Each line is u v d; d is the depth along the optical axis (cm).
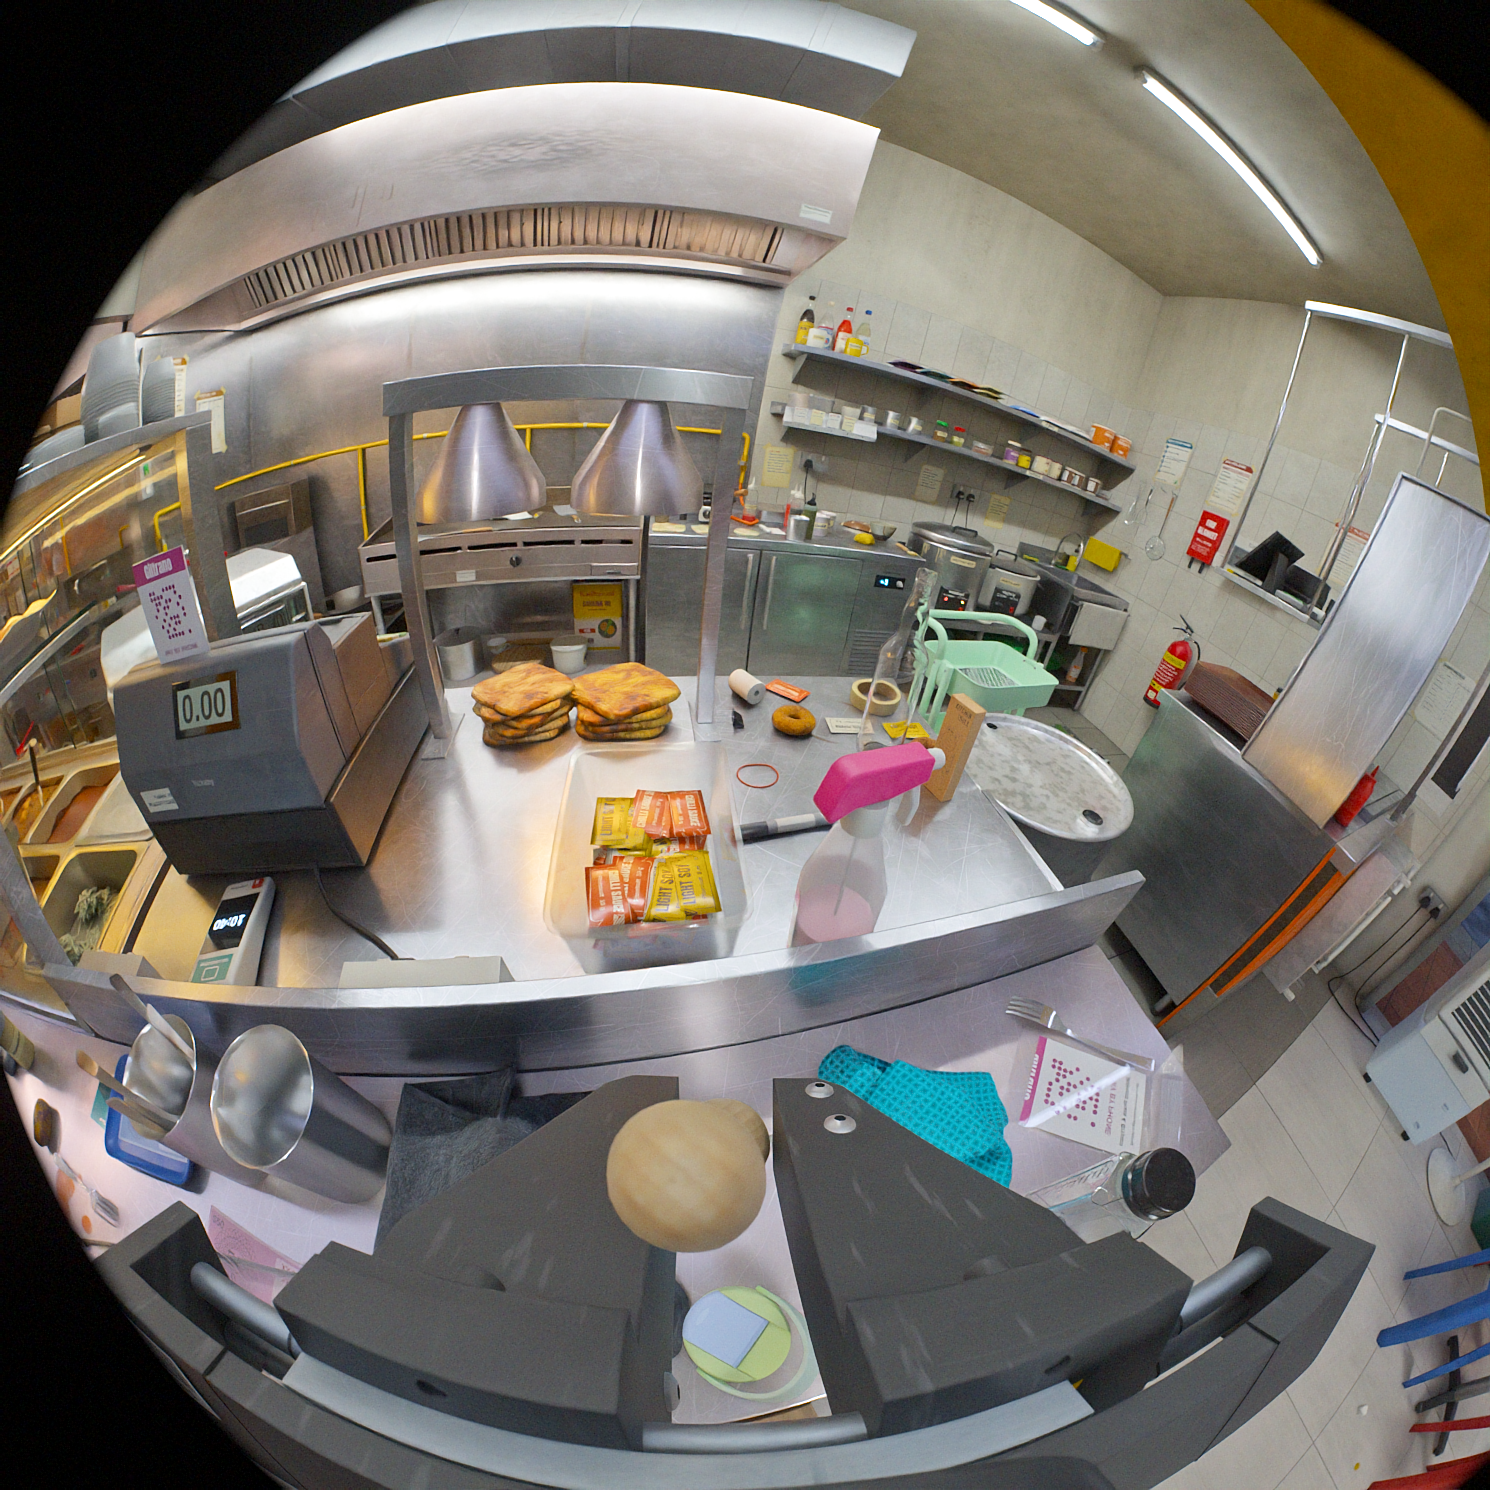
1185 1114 41.6
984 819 74.2
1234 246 113.6
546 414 164.4
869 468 240.3
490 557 147.7
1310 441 159.0
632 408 43.9
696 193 77.9
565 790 59.1
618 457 44.8
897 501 258.2
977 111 82.7
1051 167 111.0
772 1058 40.5
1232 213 90.7
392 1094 26.2
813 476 233.7
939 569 231.7
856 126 71.3
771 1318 22.0
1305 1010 161.7
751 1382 19.3
